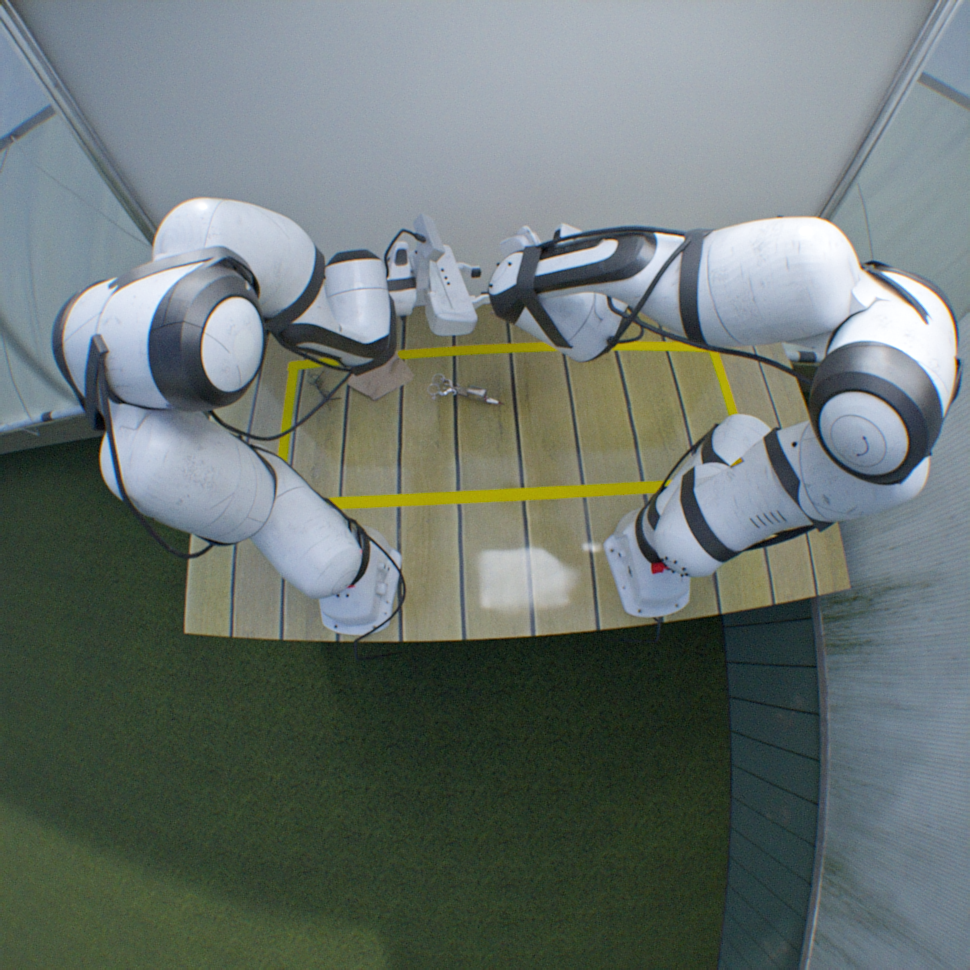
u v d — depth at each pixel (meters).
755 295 0.291
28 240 0.907
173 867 1.235
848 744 0.776
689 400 0.989
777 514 0.420
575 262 0.417
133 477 0.287
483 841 1.336
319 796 1.398
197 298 0.245
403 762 1.448
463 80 0.551
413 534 0.906
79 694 1.495
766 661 1.234
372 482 0.946
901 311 0.222
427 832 1.352
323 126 0.604
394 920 1.210
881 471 0.236
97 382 0.264
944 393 0.202
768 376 1.009
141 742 1.439
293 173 0.687
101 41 0.320
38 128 0.664
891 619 0.708
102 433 1.928
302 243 0.402
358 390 1.023
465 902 1.242
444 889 1.265
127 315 0.240
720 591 0.844
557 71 0.536
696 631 1.570
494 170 0.734
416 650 1.588
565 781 1.408
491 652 1.579
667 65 0.504
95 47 0.324
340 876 1.278
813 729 0.938
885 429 0.213
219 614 0.857
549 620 0.842
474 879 1.279
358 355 0.600
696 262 0.326
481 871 1.291
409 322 1.084
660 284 0.358
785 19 0.370
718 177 0.717
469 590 0.866
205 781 1.398
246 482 0.400
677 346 1.040
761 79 0.490
